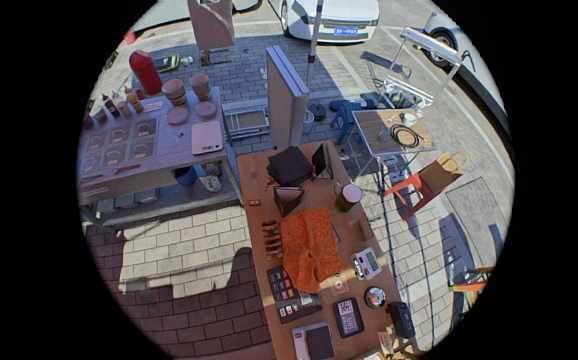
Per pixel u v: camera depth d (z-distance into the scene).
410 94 2.908
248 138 2.185
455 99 3.027
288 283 0.703
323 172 0.983
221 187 1.620
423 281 1.580
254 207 0.870
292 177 0.916
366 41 3.684
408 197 1.989
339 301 0.712
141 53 2.022
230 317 1.350
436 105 2.853
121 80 2.568
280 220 0.851
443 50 1.954
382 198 1.958
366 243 0.833
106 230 1.536
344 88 2.793
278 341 0.630
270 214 0.860
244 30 3.482
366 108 2.617
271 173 0.947
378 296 0.683
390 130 1.666
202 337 1.256
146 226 1.609
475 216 1.940
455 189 2.094
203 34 1.013
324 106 2.557
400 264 1.646
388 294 0.734
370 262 0.728
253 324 1.343
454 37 2.885
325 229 0.839
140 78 2.179
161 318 1.276
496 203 2.053
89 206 1.343
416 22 4.877
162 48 3.040
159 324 1.250
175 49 3.028
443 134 2.534
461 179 2.177
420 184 1.559
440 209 1.948
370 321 0.682
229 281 1.476
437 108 2.817
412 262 1.660
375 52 3.479
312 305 0.669
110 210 1.372
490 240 1.805
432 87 3.107
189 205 1.527
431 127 2.575
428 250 1.723
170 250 1.538
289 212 0.864
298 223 0.847
